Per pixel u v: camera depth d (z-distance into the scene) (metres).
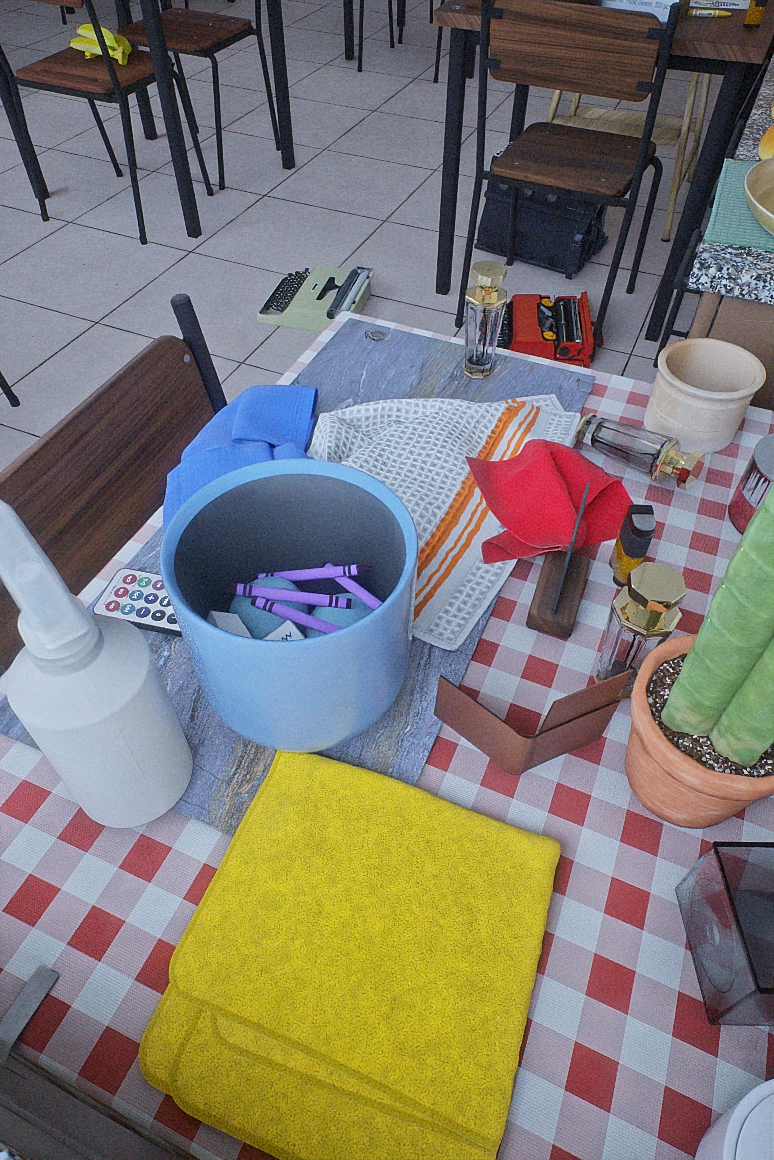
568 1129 0.409
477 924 0.466
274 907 0.472
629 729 0.568
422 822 0.508
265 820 0.510
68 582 0.727
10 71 2.500
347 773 0.525
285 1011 0.435
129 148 2.499
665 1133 0.408
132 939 0.468
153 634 0.618
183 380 0.827
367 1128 0.404
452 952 0.456
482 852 0.496
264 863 0.489
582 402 0.835
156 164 3.161
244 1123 0.405
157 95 3.705
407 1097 0.409
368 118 3.545
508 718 0.573
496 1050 0.423
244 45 4.256
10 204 2.886
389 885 0.480
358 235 2.764
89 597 0.648
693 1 1.967
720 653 0.404
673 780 0.468
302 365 0.884
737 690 0.426
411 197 2.983
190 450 0.748
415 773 0.539
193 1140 0.404
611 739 0.562
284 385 0.808
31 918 0.476
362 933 0.462
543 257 2.580
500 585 0.653
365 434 0.757
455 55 1.996
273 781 0.529
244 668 0.437
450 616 0.630
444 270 2.424
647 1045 0.434
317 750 0.517
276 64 2.877
